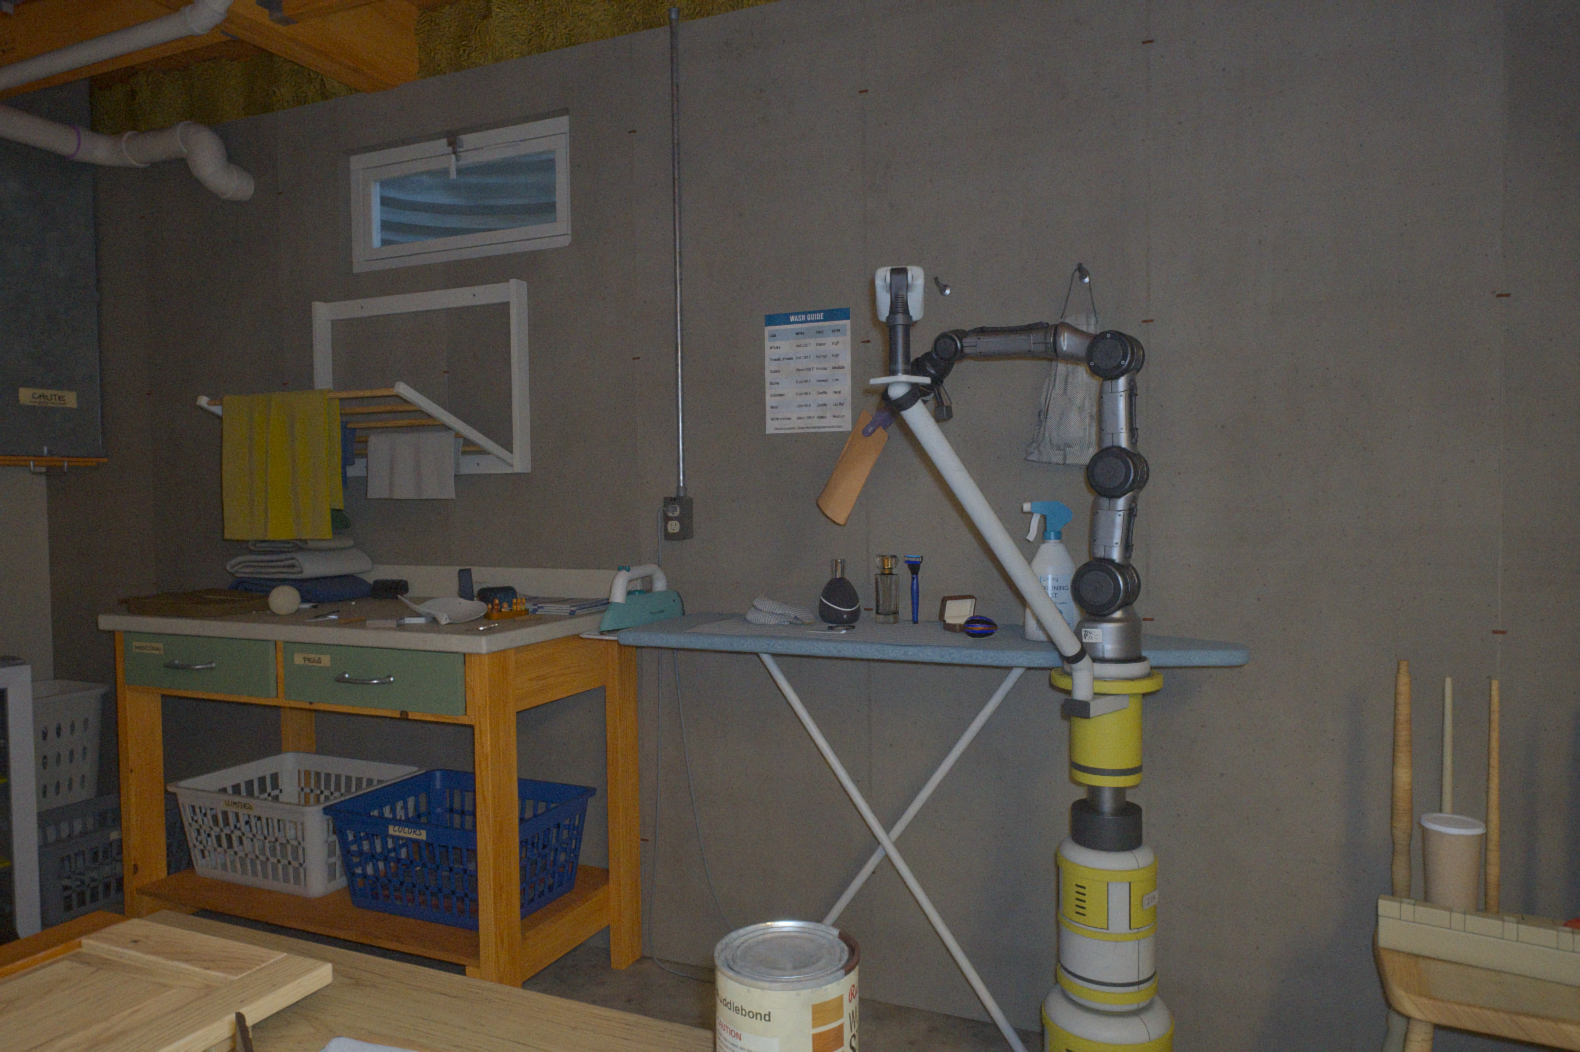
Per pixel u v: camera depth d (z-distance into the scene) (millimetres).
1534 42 1872
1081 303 2204
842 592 2227
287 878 2673
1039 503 1963
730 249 2528
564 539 2755
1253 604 2092
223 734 3305
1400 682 1812
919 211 2337
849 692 2447
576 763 2766
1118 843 1681
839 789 2467
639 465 2654
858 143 2388
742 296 2520
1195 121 2101
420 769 2810
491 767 2167
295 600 2520
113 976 948
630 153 2630
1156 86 2128
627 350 2655
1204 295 2107
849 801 2458
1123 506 1677
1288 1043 2097
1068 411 2136
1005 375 2273
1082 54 2184
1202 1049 2163
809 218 2443
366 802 2581
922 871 2392
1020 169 2244
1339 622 2032
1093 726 1686
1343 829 2043
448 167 2928
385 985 1004
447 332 2885
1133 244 2158
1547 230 1875
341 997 981
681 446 2582
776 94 2465
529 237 2819
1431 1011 1491
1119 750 1676
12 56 2939
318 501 2512
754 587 2536
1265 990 2110
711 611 2586
